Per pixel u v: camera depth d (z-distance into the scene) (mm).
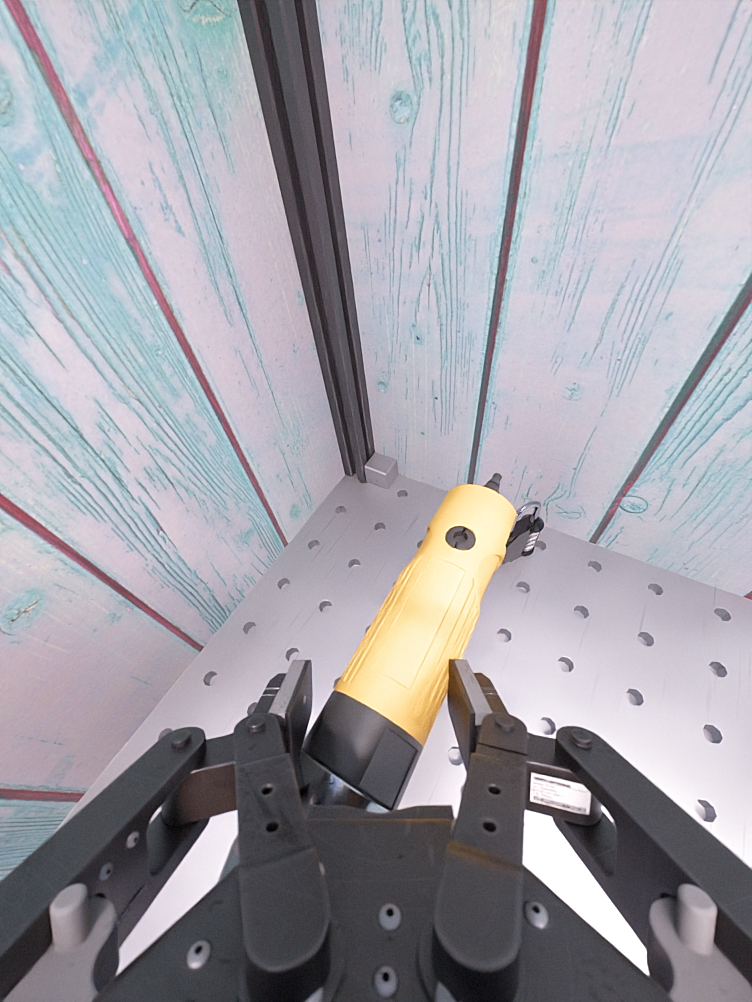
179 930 60
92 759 290
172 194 202
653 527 334
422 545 184
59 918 61
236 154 223
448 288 276
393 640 149
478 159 215
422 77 202
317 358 352
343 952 56
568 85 179
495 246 242
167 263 213
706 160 174
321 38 211
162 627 305
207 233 226
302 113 218
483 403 332
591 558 375
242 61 208
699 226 190
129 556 257
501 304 266
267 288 277
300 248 280
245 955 51
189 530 294
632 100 172
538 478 361
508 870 61
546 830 257
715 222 187
